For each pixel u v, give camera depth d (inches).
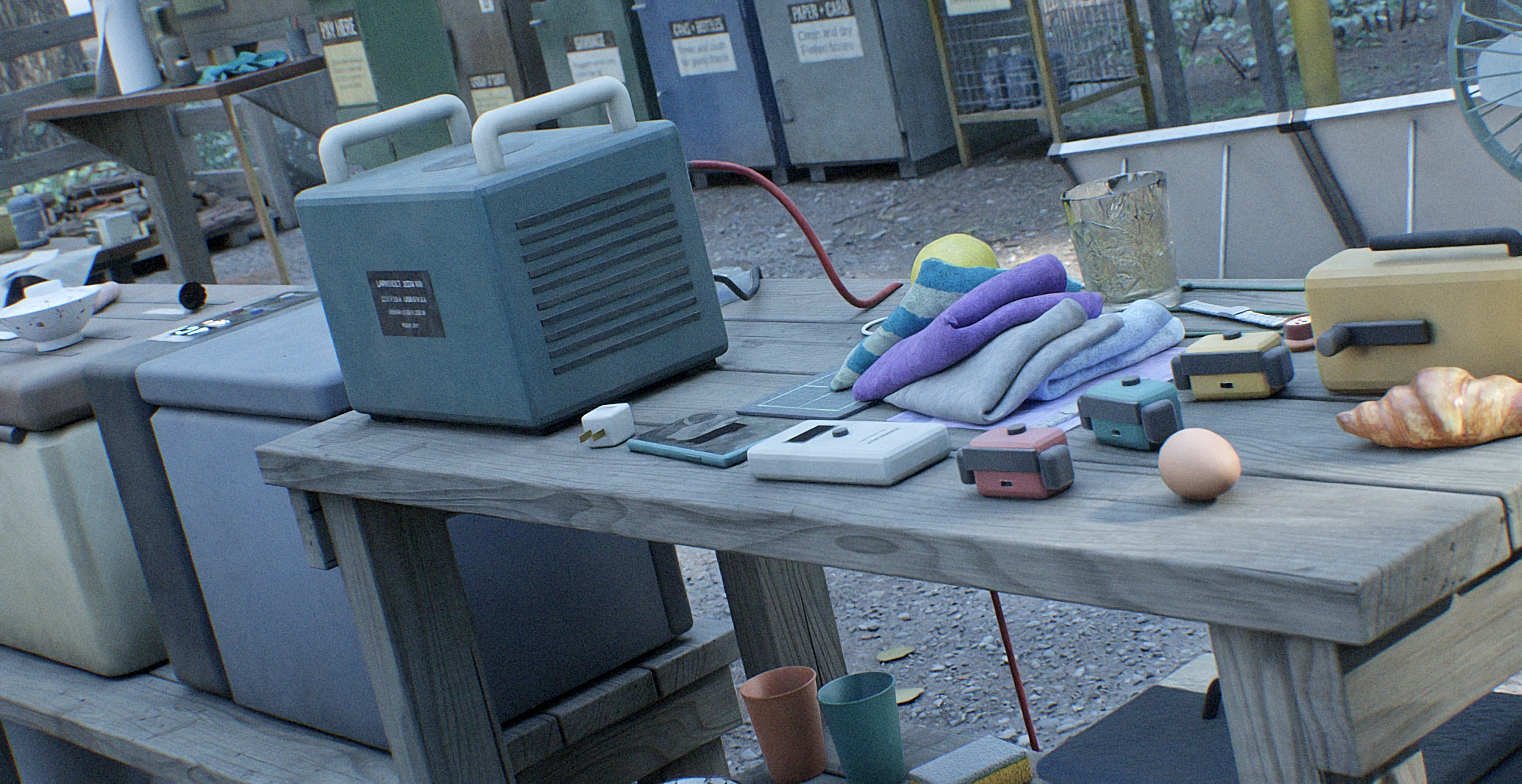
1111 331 70.02
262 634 107.44
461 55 389.15
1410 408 57.60
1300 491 57.06
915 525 61.56
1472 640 55.06
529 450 79.54
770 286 97.30
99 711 118.01
